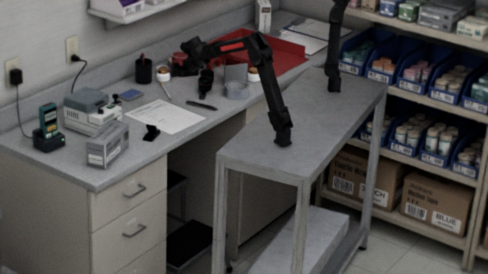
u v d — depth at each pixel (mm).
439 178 4666
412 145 4558
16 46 3687
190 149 4454
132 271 3787
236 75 4236
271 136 3746
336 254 4385
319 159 3589
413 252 4701
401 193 4826
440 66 4394
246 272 4238
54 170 3479
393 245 4750
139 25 4298
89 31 4022
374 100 4127
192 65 3823
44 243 3686
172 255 4188
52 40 3848
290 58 4562
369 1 4381
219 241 3766
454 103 4306
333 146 3693
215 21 4733
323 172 4903
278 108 3622
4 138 3667
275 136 3747
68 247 3600
